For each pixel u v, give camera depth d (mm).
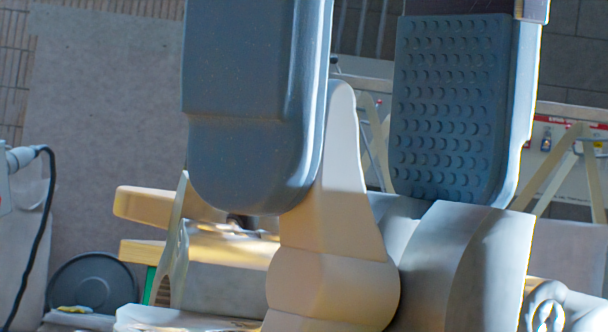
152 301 618
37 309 8878
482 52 360
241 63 324
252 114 321
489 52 358
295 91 315
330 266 325
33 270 8837
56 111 9567
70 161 9530
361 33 7184
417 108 375
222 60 330
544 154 7045
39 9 9631
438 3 376
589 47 7043
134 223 9431
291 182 319
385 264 338
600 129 7008
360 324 334
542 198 5324
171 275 580
